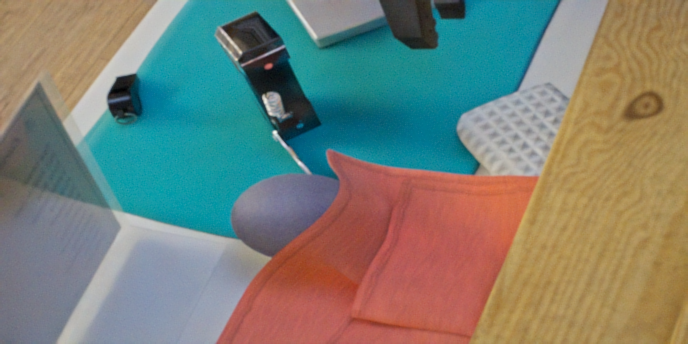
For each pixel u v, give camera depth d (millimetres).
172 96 680
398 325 545
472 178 596
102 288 602
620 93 530
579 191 499
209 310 580
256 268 592
